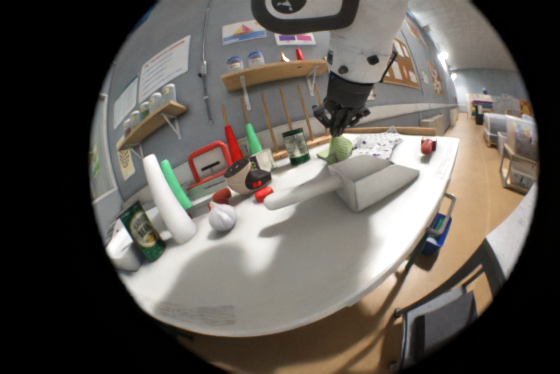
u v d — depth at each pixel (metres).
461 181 0.920
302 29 0.083
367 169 0.224
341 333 0.252
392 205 0.139
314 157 0.447
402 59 1.188
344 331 0.262
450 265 0.328
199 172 0.535
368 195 0.143
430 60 1.924
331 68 0.146
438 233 0.118
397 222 0.112
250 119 0.668
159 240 0.091
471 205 0.577
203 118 0.539
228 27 0.414
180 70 0.364
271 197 0.147
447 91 3.187
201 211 0.205
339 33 0.094
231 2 0.305
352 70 0.129
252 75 0.503
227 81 0.448
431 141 0.227
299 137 0.388
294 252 0.114
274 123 0.733
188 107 0.474
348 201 0.161
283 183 0.298
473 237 0.338
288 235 0.140
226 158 0.374
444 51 3.600
